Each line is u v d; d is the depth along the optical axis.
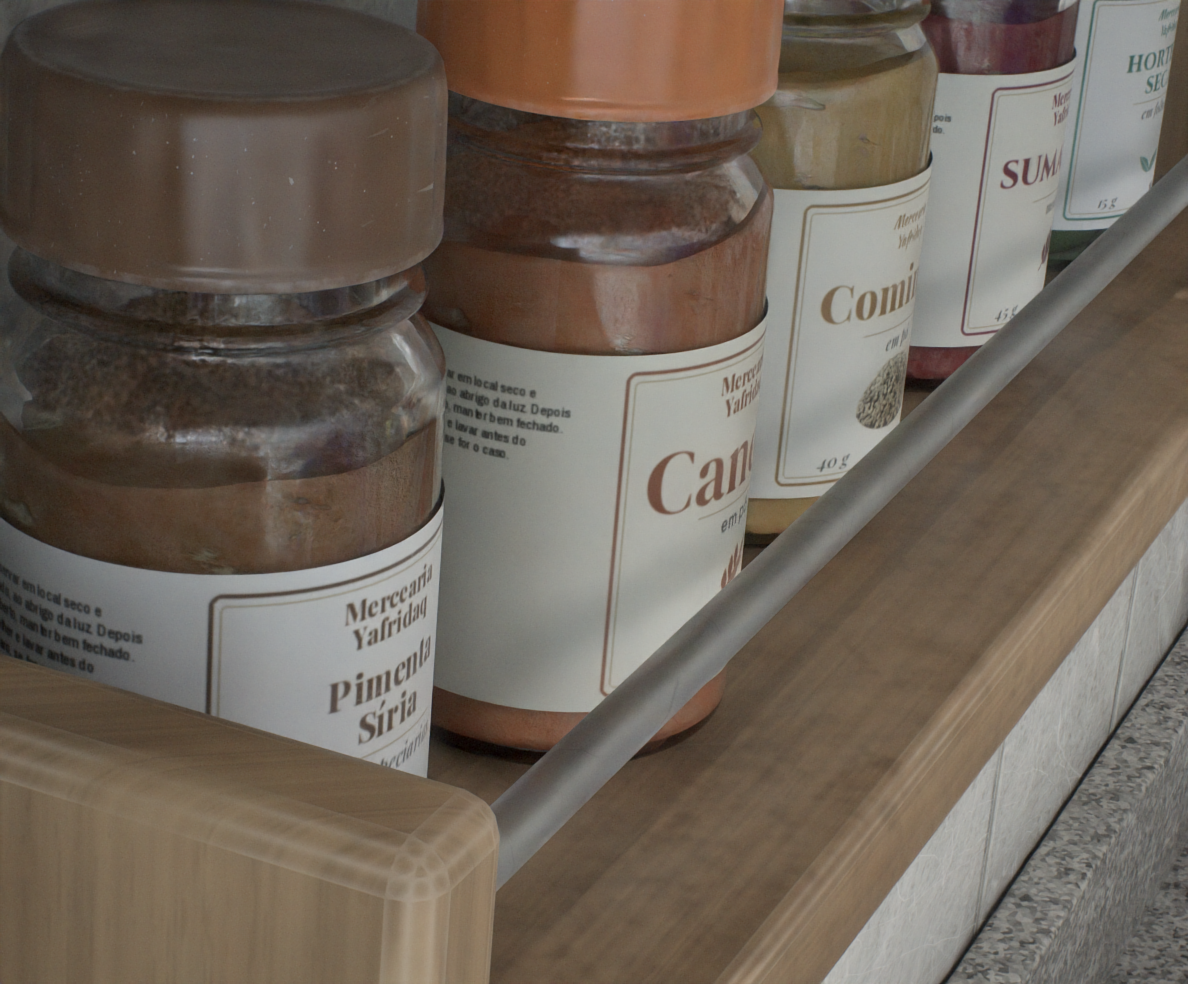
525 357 0.347
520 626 0.360
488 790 0.365
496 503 0.355
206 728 0.257
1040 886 0.915
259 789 0.248
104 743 0.253
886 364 0.432
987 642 0.415
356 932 0.244
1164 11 0.553
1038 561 0.442
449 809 0.248
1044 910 0.902
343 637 0.292
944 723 0.392
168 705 0.261
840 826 0.363
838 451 0.431
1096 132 0.554
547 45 0.335
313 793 0.248
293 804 0.247
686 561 0.362
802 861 0.355
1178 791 1.043
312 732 0.294
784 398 0.424
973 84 0.478
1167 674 1.059
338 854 0.243
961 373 0.388
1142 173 0.566
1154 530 0.490
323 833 0.244
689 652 0.307
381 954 0.243
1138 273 0.571
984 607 0.425
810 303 0.419
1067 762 0.963
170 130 0.269
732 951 0.335
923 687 0.400
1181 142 0.634
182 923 0.251
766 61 0.347
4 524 0.291
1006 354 0.398
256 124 0.269
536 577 0.357
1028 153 0.488
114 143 0.271
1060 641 0.442
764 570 0.326
